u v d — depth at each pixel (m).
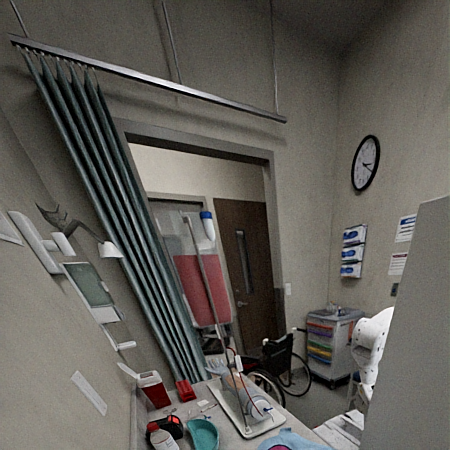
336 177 2.007
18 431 0.274
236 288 3.012
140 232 1.407
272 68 1.451
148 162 2.139
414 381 0.420
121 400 0.742
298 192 1.924
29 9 0.958
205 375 2.205
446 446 0.417
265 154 1.655
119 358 1.008
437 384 0.384
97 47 1.086
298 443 0.692
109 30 1.081
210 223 0.409
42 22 0.987
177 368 2.028
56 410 0.369
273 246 2.088
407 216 1.662
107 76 1.141
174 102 1.303
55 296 0.602
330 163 1.945
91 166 1.163
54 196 1.242
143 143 1.371
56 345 0.476
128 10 1.081
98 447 0.447
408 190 1.593
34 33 0.989
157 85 1.178
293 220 2.022
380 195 1.761
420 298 0.352
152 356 1.960
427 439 0.447
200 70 1.295
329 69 1.612
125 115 1.233
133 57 1.154
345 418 1.619
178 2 1.144
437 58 1.236
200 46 1.251
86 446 0.406
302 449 0.670
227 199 2.456
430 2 1.179
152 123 1.298
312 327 2.488
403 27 1.296
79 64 1.025
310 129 1.737
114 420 0.598
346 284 2.400
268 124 1.584
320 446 0.698
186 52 1.236
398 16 1.295
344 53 1.585
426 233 0.310
